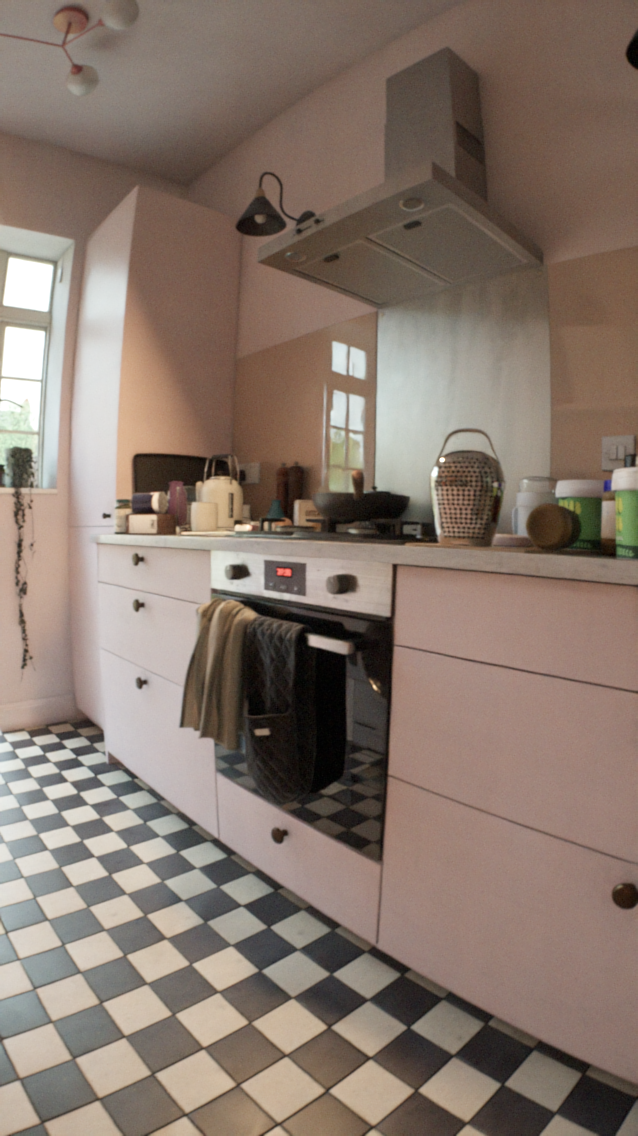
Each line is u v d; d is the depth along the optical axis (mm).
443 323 1586
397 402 1739
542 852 811
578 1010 759
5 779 1873
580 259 1256
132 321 1994
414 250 1331
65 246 2331
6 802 1704
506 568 812
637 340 1187
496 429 1499
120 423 2027
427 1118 707
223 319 2277
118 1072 762
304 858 1240
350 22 1478
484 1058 832
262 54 1651
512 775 847
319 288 1954
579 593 755
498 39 1286
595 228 1216
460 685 910
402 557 952
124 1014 905
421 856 989
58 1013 875
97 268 2191
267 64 1712
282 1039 885
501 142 1358
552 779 797
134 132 2097
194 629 1507
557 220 1286
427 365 1644
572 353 1312
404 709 999
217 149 2304
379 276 1506
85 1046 807
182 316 2140
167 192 2563
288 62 1705
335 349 1912
